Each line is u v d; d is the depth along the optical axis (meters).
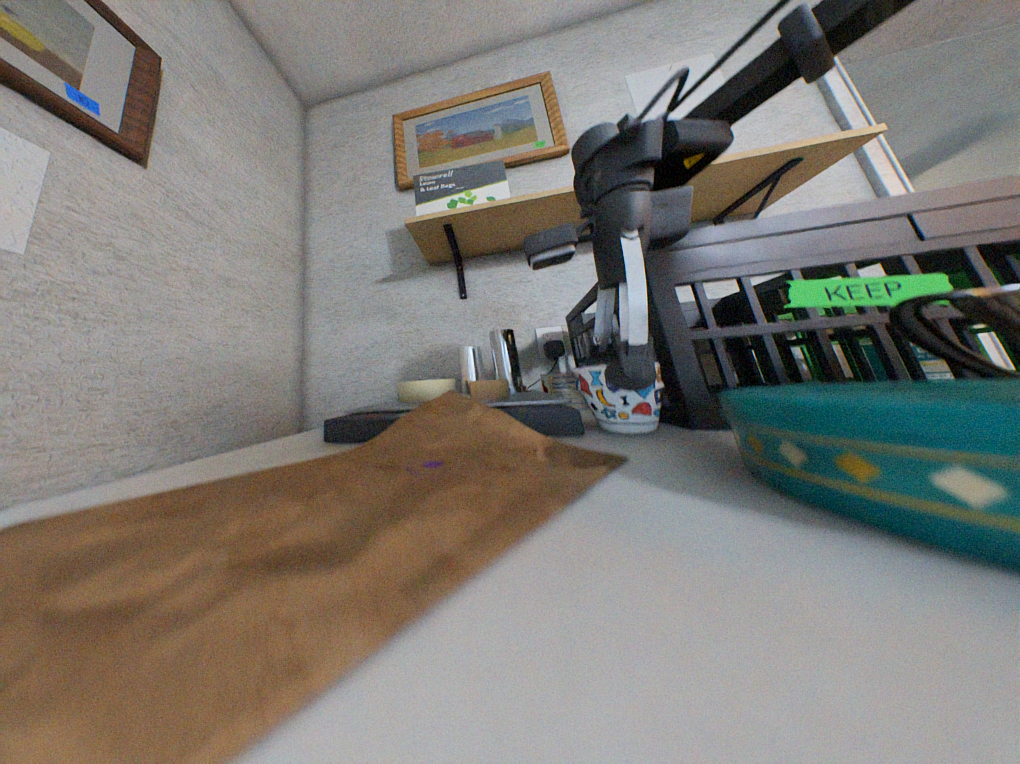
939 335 0.171
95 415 0.368
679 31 0.722
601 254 0.222
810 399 0.091
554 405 0.267
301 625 0.059
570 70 0.771
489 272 0.705
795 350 0.535
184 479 0.180
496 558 0.077
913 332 0.178
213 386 0.525
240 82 0.703
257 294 0.657
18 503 0.301
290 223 0.812
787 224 0.229
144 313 0.437
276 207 0.765
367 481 0.150
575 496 0.114
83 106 0.390
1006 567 0.062
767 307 0.422
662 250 0.250
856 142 0.419
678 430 0.228
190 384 0.486
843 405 0.083
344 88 0.928
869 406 0.078
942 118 1.204
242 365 0.591
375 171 0.854
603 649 0.051
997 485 0.063
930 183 1.663
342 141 0.910
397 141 0.821
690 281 0.240
